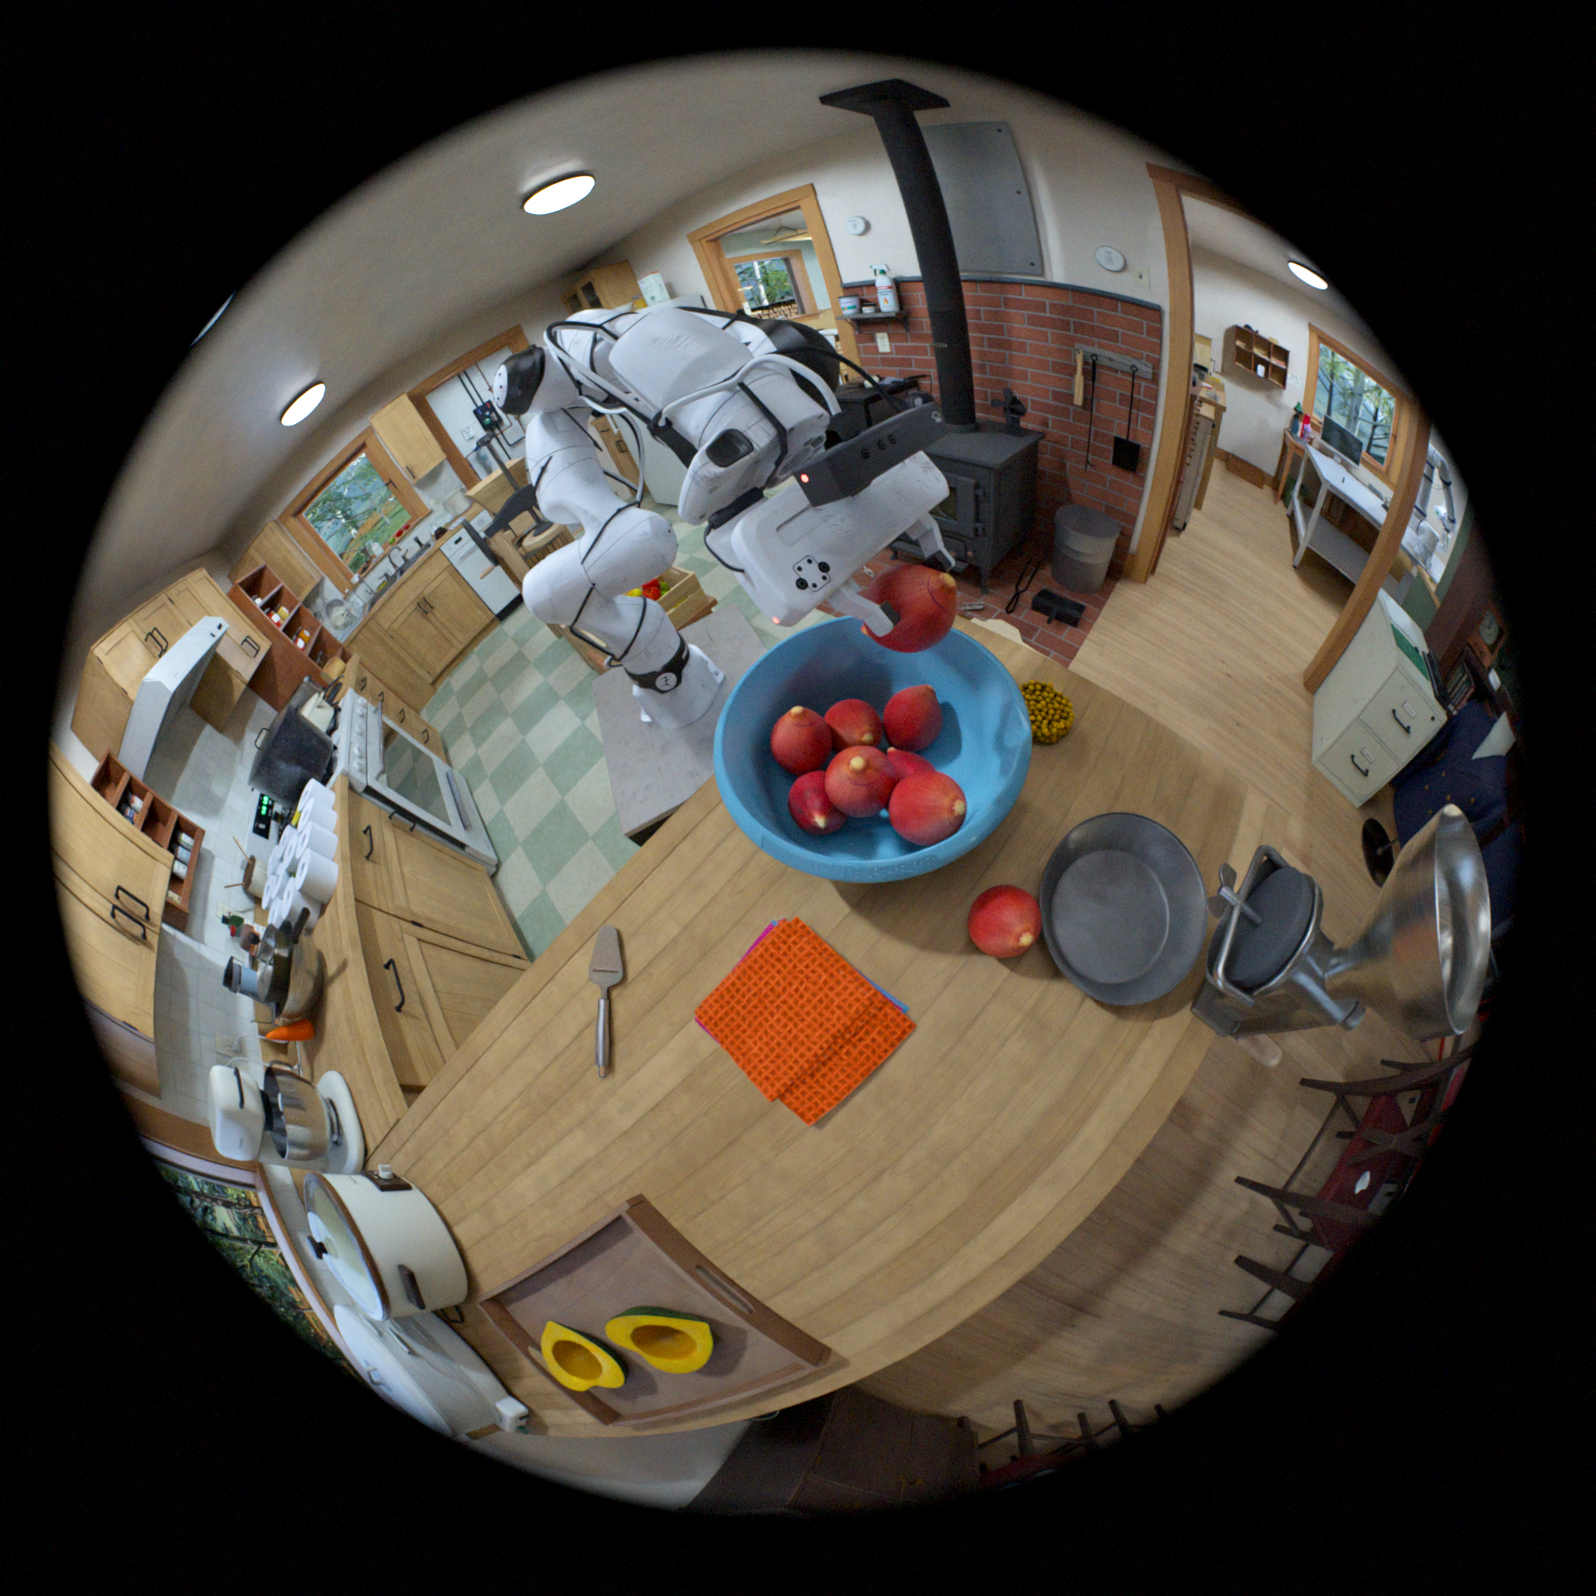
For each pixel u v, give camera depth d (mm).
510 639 2852
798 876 506
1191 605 1568
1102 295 678
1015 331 1100
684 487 241
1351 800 872
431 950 975
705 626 977
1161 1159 688
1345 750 831
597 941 517
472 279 898
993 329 1156
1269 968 170
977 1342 503
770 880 512
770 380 220
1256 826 364
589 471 514
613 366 227
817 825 457
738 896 511
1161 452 1106
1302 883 170
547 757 2069
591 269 1766
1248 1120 605
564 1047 461
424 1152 397
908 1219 292
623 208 865
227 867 686
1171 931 351
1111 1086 304
